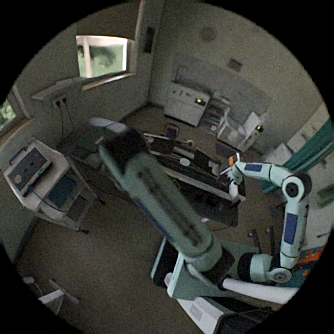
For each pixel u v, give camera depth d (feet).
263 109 6.210
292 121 5.457
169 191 0.713
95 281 2.476
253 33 2.638
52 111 2.387
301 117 4.752
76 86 2.752
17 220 1.888
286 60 2.778
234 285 0.946
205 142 7.747
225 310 0.644
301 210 0.706
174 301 2.572
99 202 3.808
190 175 3.127
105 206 4.046
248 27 2.469
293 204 0.795
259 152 9.075
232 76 5.543
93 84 3.509
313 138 2.429
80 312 1.620
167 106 7.706
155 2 2.176
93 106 4.111
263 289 0.585
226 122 7.126
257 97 5.809
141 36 3.697
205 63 5.538
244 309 0.608
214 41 4.114
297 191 0.737
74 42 1.545
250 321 0.375
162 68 6.708
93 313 1.755
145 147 0.726
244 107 6.861
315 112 3.620
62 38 1.146
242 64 4.584
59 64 1.674
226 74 5.610
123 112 6.739
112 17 1.795
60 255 2.556
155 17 3.179
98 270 2.725
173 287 1.125
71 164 2.021
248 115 7.171
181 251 0.734
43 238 2.612
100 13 1.342
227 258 0.773
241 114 7.388
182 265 1.307
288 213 0.857
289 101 4.620
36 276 1.707
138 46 4.117
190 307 0.973
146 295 2.585
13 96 1.103
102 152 0.643
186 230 0.691
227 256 0.783
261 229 4.717
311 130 4.203
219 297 1.055
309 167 2.726
